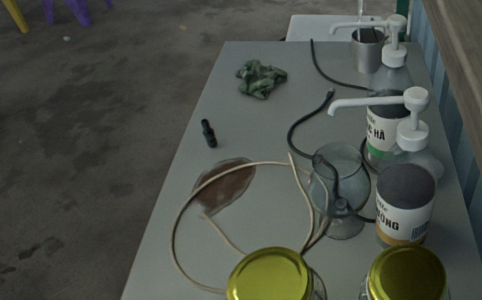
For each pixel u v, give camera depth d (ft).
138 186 4.762
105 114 5.628
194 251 1.694
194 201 1.896
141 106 5.887
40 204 4.279
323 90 2.734
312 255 1.782
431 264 1.277
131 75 6.429
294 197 2.016
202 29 7.869
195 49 7.284
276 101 2.576
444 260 1.863
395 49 1.800
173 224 1.759
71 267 3.797
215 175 2.039
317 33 5.085
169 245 1.678
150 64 6.739
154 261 1.620
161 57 6.944
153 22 7.849
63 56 6.561
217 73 2.718
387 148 2.079
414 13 5.818
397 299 1.169
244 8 8.784
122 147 5.200
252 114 2.447
